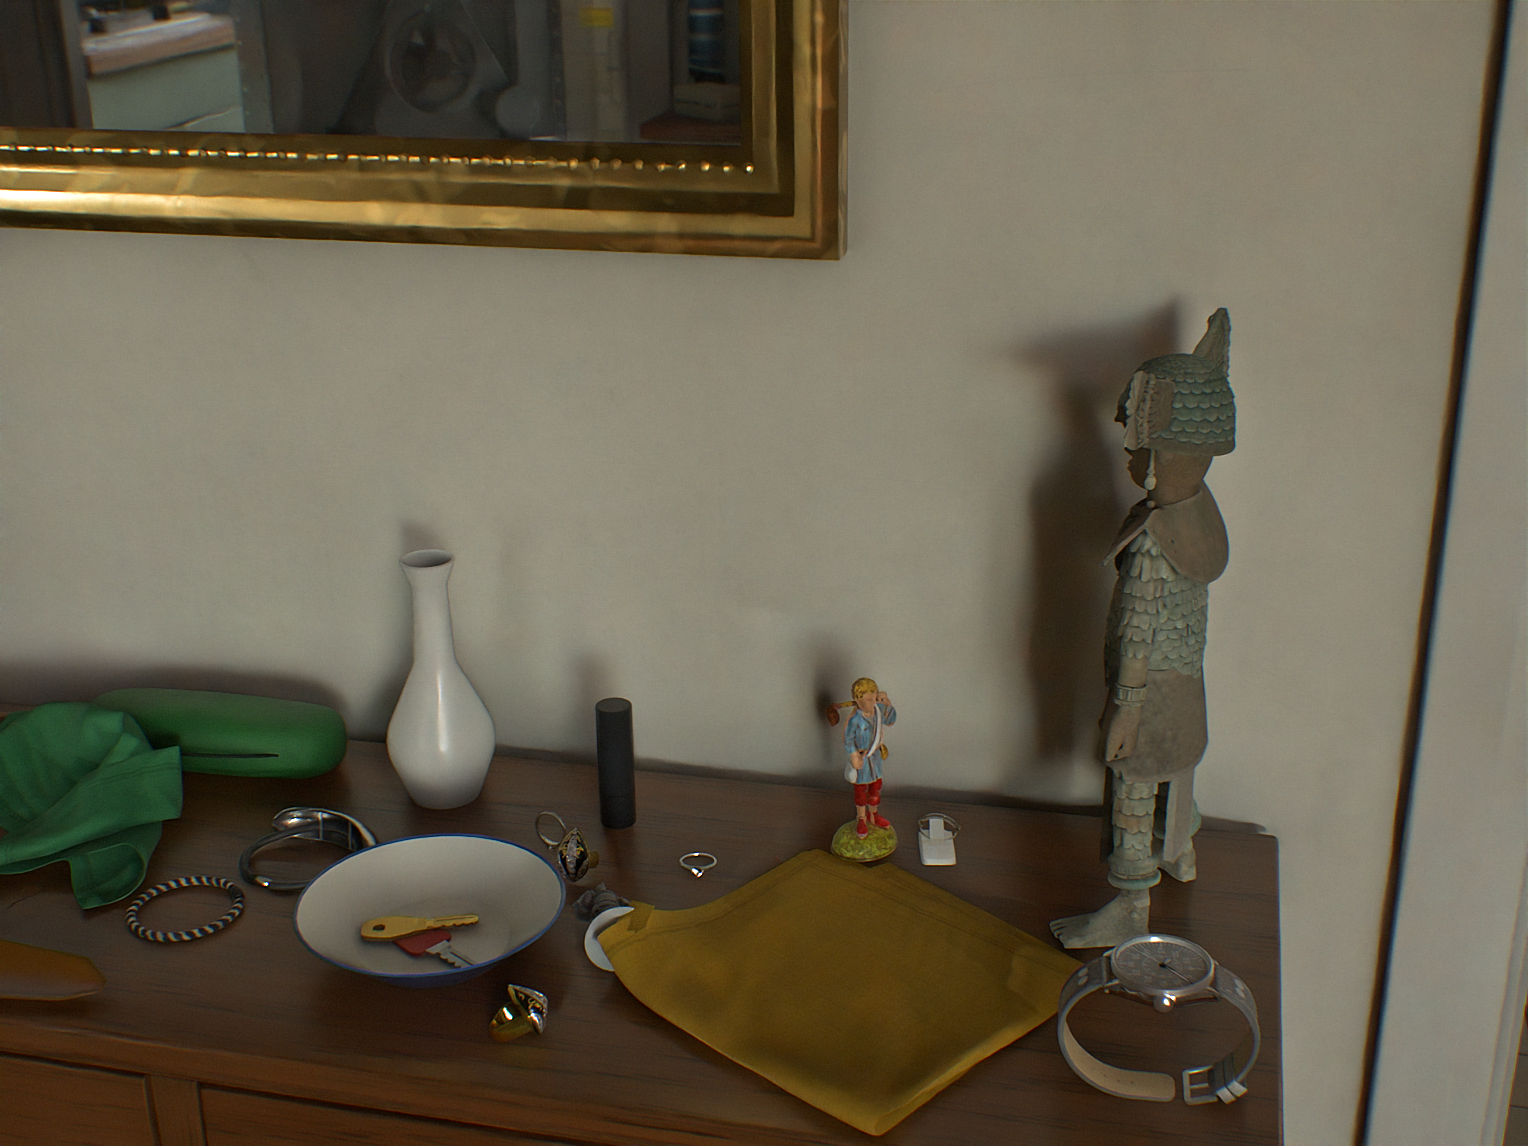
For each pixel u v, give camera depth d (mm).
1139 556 856
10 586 1192
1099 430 988
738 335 1017
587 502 1074
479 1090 832
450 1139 867
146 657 1187
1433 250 917
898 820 1046
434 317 1056
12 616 1200
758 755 1106
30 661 1210
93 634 1190
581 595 1097
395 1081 841
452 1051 857
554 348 1046
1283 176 921
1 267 1111
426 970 910
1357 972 1064
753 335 1015
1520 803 993
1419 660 991
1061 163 944
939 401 1004
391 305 1060
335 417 1094
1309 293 938
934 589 1042
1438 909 1021
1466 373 920
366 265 1055
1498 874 1008
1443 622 964
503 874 968
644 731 1119
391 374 1075
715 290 1011
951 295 982
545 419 1062
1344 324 939
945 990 888
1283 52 901
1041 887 979
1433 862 1012
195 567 1154
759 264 1000
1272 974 903
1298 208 925
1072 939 924
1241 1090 804
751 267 1002
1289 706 1017
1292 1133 1111
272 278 1072
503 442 1074
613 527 1076
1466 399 923
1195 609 884
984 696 1058
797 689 1085
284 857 1018
